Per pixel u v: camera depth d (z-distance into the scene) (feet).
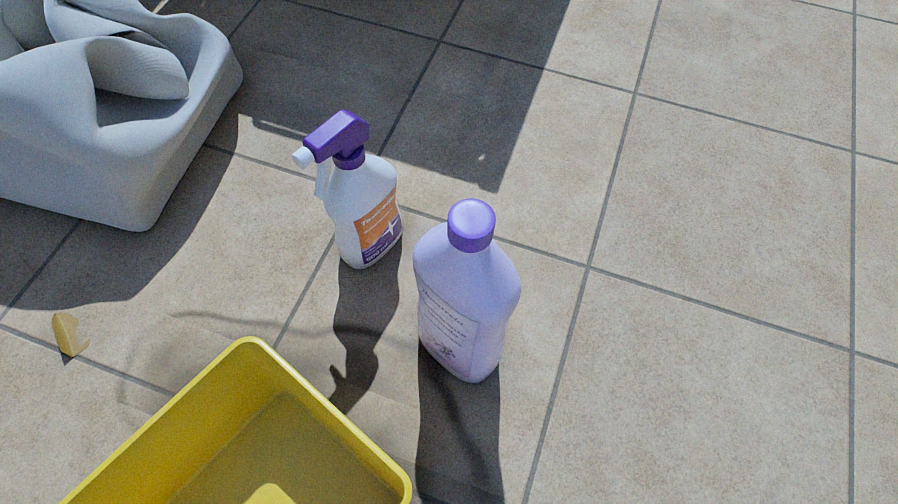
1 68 1.882
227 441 1.957
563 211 2.473
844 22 3.123
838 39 3.054
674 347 2.175
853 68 2.947
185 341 2.148
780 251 2.394
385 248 2.301
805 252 2.394
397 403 2.049
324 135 1.647
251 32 2.991
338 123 1.671
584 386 2.093
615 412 2.048
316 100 2.764
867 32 3.087
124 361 2.106
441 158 2.603
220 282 2.272
